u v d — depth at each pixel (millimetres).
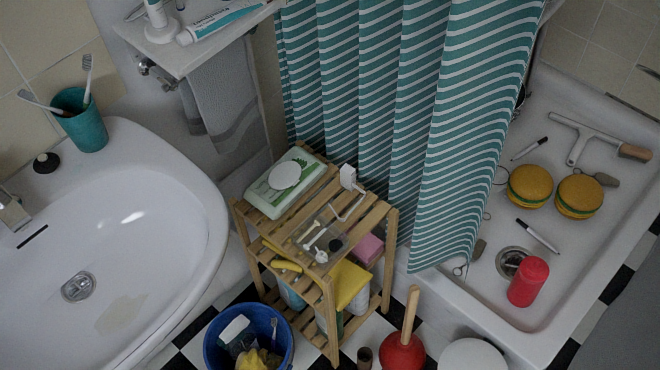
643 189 1759
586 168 1818
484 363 1466
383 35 1097
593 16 1774
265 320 1673
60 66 1033
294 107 1418
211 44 1036
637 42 1729
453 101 1040
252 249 1530
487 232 1709
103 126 1089
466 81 1012
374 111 1257
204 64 1170
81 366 1010
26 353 1026
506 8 918
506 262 1697
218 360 1643
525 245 1684
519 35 984
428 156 1154
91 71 1015
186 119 1370
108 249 1129
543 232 1703
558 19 1865
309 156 1395
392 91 1245
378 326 1791
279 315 1599
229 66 1219
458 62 961
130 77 1175
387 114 1295
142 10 1090
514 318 1567
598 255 1623
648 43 1708
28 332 1047
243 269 1712
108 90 1142
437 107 1039
